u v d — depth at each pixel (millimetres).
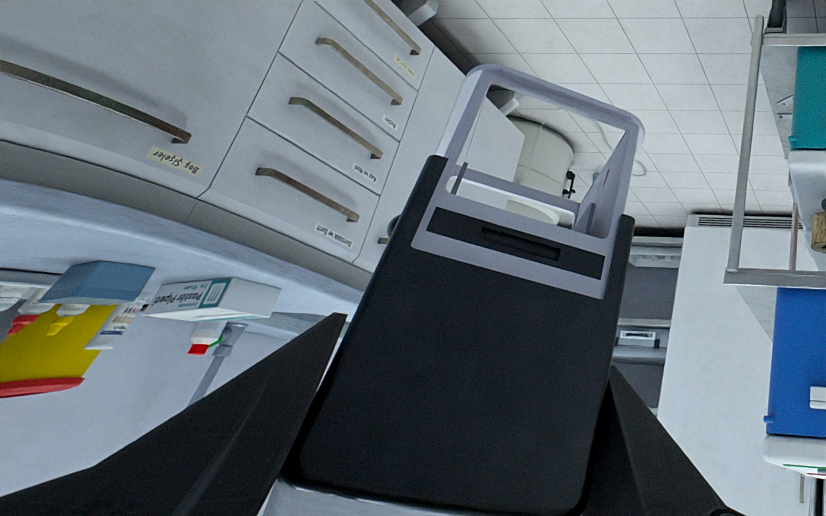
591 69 2462
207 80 1390
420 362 135
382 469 122
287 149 1570
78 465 1866
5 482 1778
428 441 128
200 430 103
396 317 138
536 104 2732
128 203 1279
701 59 2345
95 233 1229
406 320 139
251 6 1480
